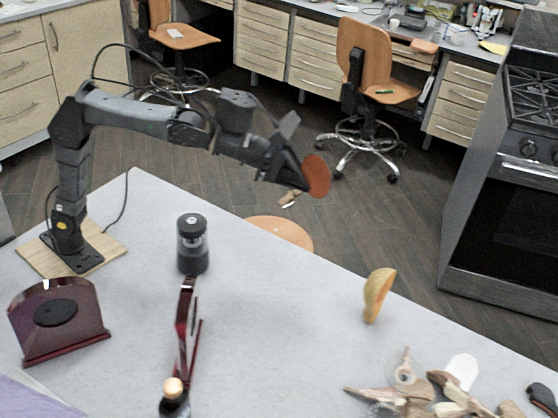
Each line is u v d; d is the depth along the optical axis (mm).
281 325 1134
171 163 2958
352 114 2757
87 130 1008
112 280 1186
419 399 971
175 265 1245
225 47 3932
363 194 2913
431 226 2743
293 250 1332
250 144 947
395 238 2632
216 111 914
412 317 1192
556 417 1010
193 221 1145
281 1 3024
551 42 2095
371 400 1010
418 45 2644
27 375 975
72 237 1184
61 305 948
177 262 1207
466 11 3030
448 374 1042
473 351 1132
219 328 1110
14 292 1129
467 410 975
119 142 3077
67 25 2689
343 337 1125
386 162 3014
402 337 1143
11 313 891
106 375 993
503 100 1981
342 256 2482
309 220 2675
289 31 3149
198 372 1019
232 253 1299
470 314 2268
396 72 3483
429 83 2825
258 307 1168
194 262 1184
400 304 1221
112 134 3140
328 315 1171
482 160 2080
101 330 1039
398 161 3240
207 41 3240
